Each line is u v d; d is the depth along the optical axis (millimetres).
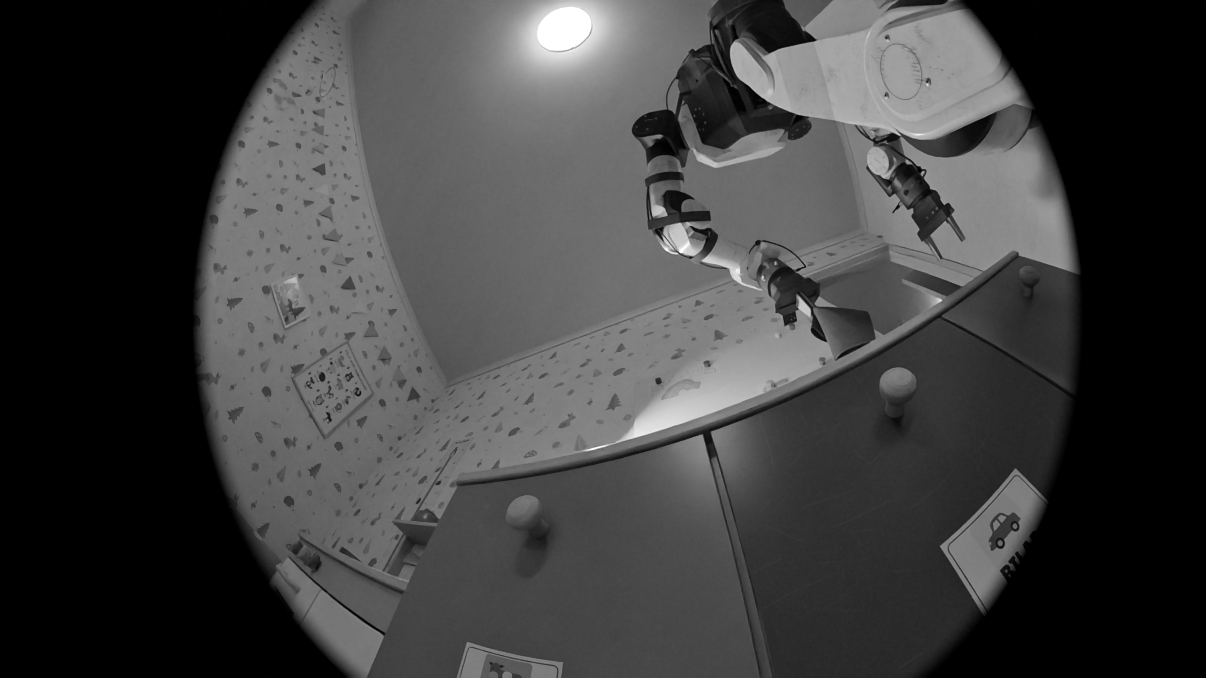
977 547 52
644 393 1181
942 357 177
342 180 1428
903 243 1325
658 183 673
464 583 159
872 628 60
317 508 747
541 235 1967
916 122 130
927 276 1417
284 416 749
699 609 116
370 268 1737
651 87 1631
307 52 694
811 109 293
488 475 290
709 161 727
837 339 407
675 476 222
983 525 57
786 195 1863
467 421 1543
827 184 1816
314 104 967
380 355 1680
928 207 402
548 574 164
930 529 83
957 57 58
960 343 172
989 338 148
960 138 103
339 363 1275
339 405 1186
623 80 1612
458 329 2195
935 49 70
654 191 679
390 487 1077
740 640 90
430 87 1517
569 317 2164
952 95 80
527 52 1500
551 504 233
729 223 1942
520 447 1138
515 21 1386
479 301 2119
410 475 1148
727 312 1609
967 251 808
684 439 261
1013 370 105
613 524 196
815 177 1805
